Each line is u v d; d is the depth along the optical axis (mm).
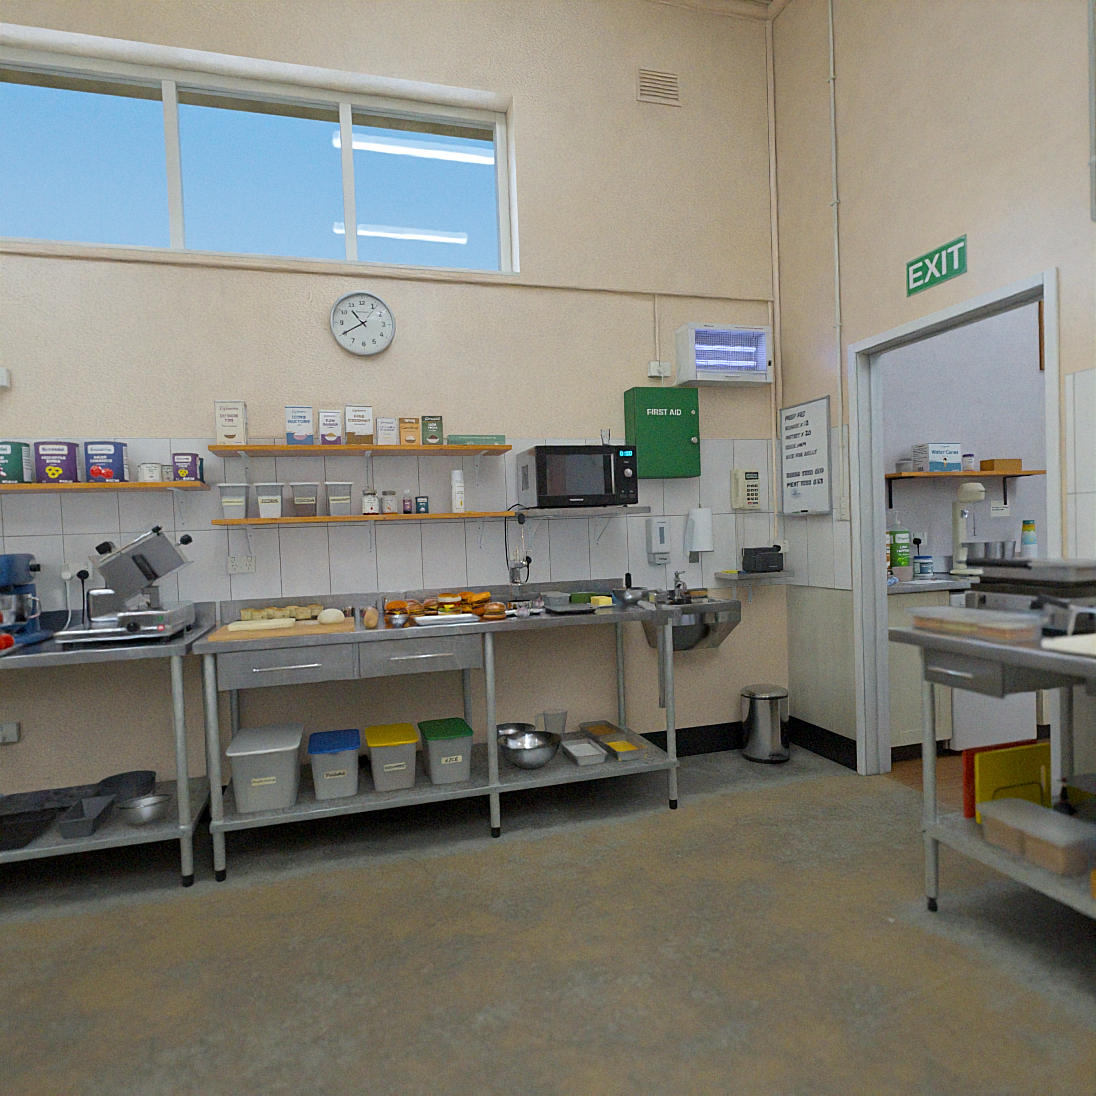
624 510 3403
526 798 3452
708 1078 1659
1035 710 3934
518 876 2670
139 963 2202
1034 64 2588
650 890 2531
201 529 3276
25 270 3067
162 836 2646
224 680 2681
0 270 3041
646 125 3865
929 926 2243
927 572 4223
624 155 3832
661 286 3908
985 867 2607
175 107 3363
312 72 3421
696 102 3946
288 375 3375
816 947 2155
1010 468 4410
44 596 3104
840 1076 1650
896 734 3698
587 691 3831
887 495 4359
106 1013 1970
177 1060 1780
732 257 4028
